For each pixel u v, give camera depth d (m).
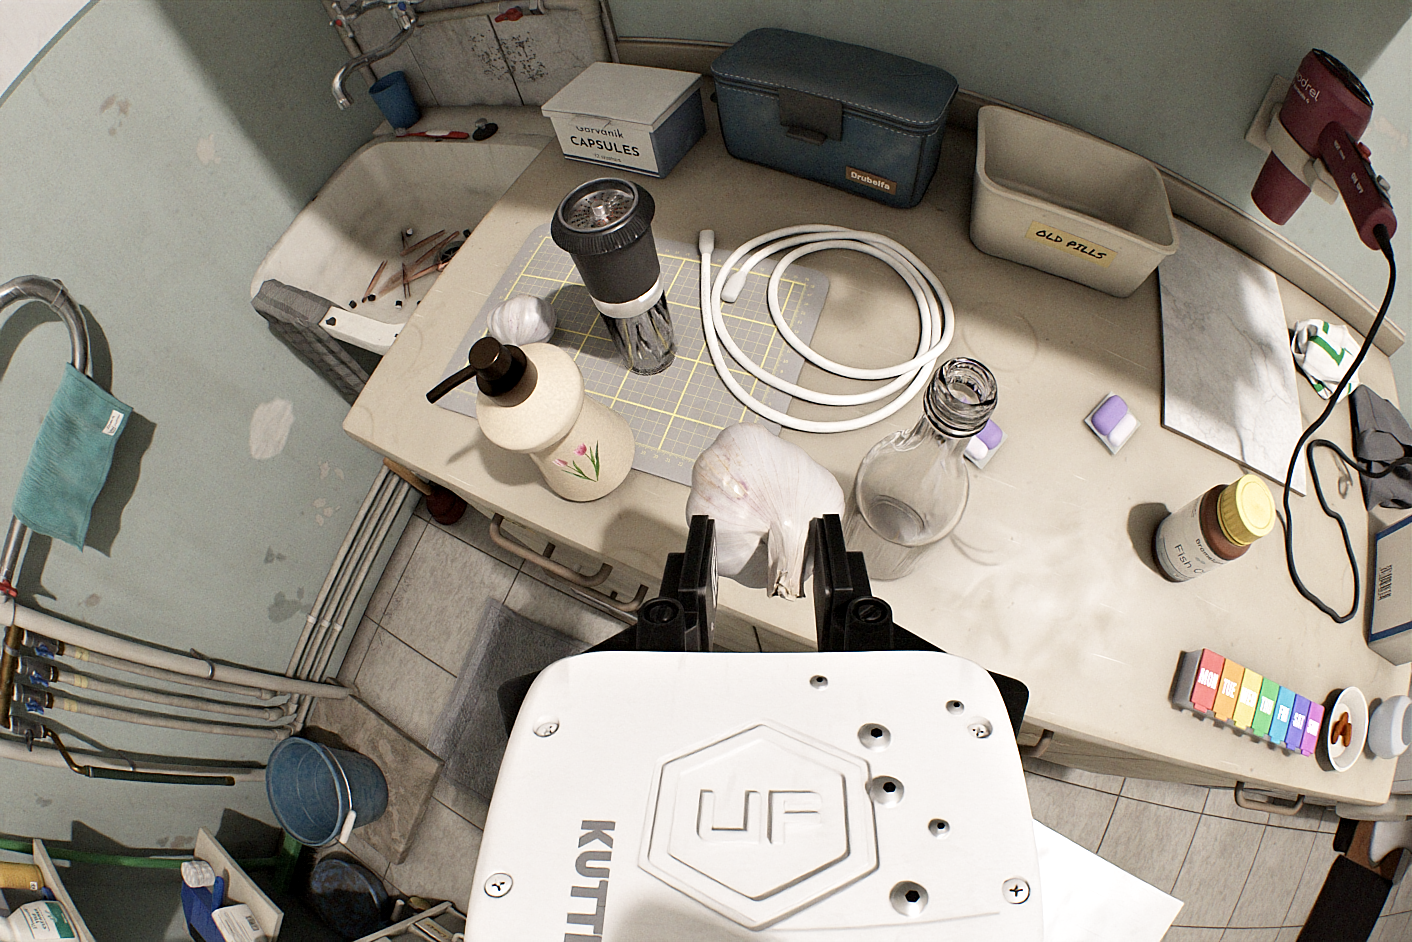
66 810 0.474
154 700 0.693
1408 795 0.345
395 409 0.499
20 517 0.394
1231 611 0.337
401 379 0.511
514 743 0.103
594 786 0.093
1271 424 0.381
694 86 0.521
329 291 0.897
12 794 0.346
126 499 0.648
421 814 1.132
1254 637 0.324
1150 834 0.913
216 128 0.586
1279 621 0.323
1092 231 0.398
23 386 0.408
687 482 0.434
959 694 0.105
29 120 0.259
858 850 0.078
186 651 0.821
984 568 0.386
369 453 1.234
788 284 0.492
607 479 0.413
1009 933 0.061
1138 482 0.391
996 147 0.487
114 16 0.299
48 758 0.428
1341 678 0.283
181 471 0.757
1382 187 0.166
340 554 1.198
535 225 0.565
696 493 0.204
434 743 1.206
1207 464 0.386
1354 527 0.330
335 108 0.787
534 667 1.257
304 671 1.149
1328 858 0.683
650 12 0.587
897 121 0.419
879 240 0.489
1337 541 0.331
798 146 0.508
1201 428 0.392
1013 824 0.078
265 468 0.953
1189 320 0.432
